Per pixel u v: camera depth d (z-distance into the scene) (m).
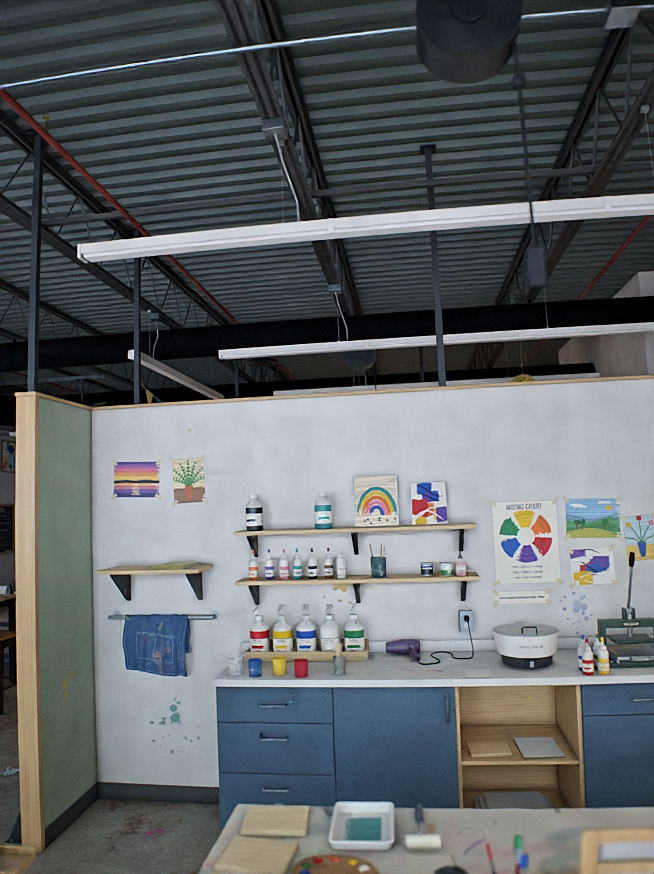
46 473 3.458
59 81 3.126
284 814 1.997
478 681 3.005
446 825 1.919
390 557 3.678
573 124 3.681
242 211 4.720
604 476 3.562
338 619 3.684
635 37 2.939
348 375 11.441
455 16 1.723
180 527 3.858
